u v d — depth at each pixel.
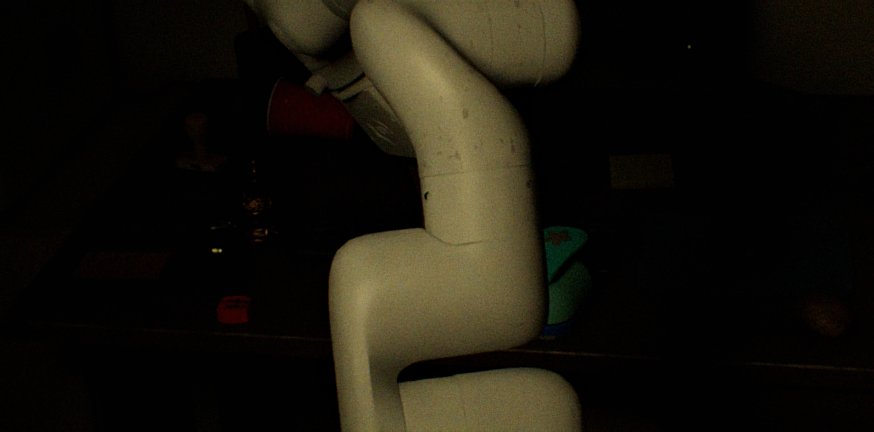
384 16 1.370
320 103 2.441
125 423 2.540
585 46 2.363
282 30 1.724
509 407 1.343
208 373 2.549
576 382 2.603
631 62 2.615
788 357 1.920
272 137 2.491
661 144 2.403
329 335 2.012
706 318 2.001
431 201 1.360
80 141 2.590
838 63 2.556
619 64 2.620
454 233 1.348
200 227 2.262
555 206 2.260
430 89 1.344
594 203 2.262
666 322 1.998
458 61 1.349
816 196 2.246
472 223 1.342
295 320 2.046
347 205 2.264
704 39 2.327
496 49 1.404
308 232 2.205
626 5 2.328
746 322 1.988
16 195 2.394
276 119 2.446
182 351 2.742
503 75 1.419
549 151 2.369
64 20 2.516
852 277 2.055
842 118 2.444
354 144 2.456
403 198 2.303
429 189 1.361
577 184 2.311
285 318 2.051
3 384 2.441
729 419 1.972
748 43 2.569
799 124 2.388
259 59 2.510
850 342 1.940
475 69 1.357
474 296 1.336
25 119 2.411
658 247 2.143
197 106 2.600
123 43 2.762
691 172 2.324
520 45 1.409
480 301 1.337
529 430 1.339
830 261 2.090
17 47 2.381
